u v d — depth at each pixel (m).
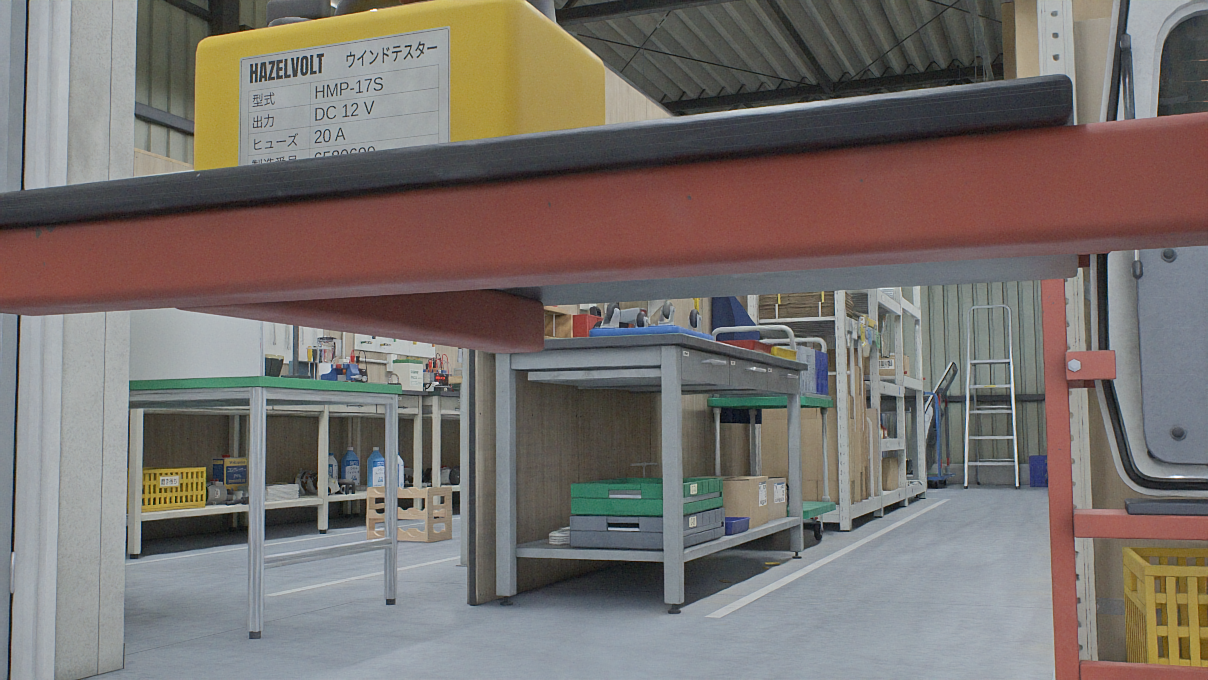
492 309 0.625
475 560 3.847
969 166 0.310
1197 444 1.959
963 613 3.577
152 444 6.517
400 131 0.516
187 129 7.012
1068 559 2.084
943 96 0.309
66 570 2.684
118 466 2.840
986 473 12.411
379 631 3.345
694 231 0.337
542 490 4.321
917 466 9.916
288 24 0.547
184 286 0.403
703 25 9.976
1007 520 7.323
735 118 0.329
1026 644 3.046
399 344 8.902
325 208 0.384
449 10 0.511
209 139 0.554
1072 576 2.080
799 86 11.511
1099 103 2.732
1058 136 0.303
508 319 0.642
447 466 9.531
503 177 0.361
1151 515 1.988
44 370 2.654
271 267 0.390
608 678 2.668
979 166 0.309
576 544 3.832
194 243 0.402
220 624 3.498
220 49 0.555
